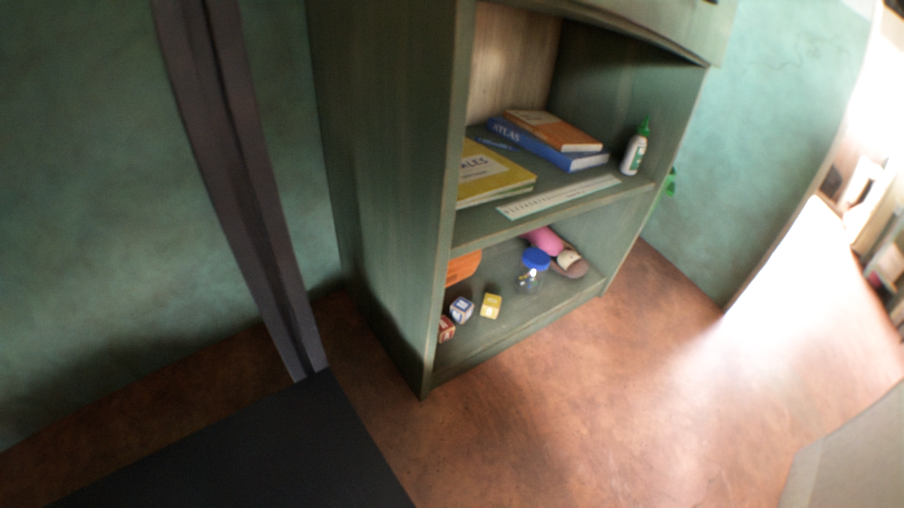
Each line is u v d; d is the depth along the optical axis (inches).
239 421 14.84
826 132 10.64
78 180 13.50
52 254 15.13
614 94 19.77
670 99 15.96
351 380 26.60
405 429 24.16
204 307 25.54
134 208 17.02
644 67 16.19
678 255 34.18
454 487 21.56
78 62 9.06
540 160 20.96
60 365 20.38
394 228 16.46
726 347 27.53
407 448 23.31
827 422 19.90
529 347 28.19
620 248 26.76
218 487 12.94
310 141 20.35
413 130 11.17
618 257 27.38
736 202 24.11
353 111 14.53
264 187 8.61
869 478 6.68
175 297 23.33
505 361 27.42
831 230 56.27
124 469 13.03
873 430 8.35
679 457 21.29
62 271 16.31
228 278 24.91
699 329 29.08
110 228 16.82
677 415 23.51
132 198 16.50
